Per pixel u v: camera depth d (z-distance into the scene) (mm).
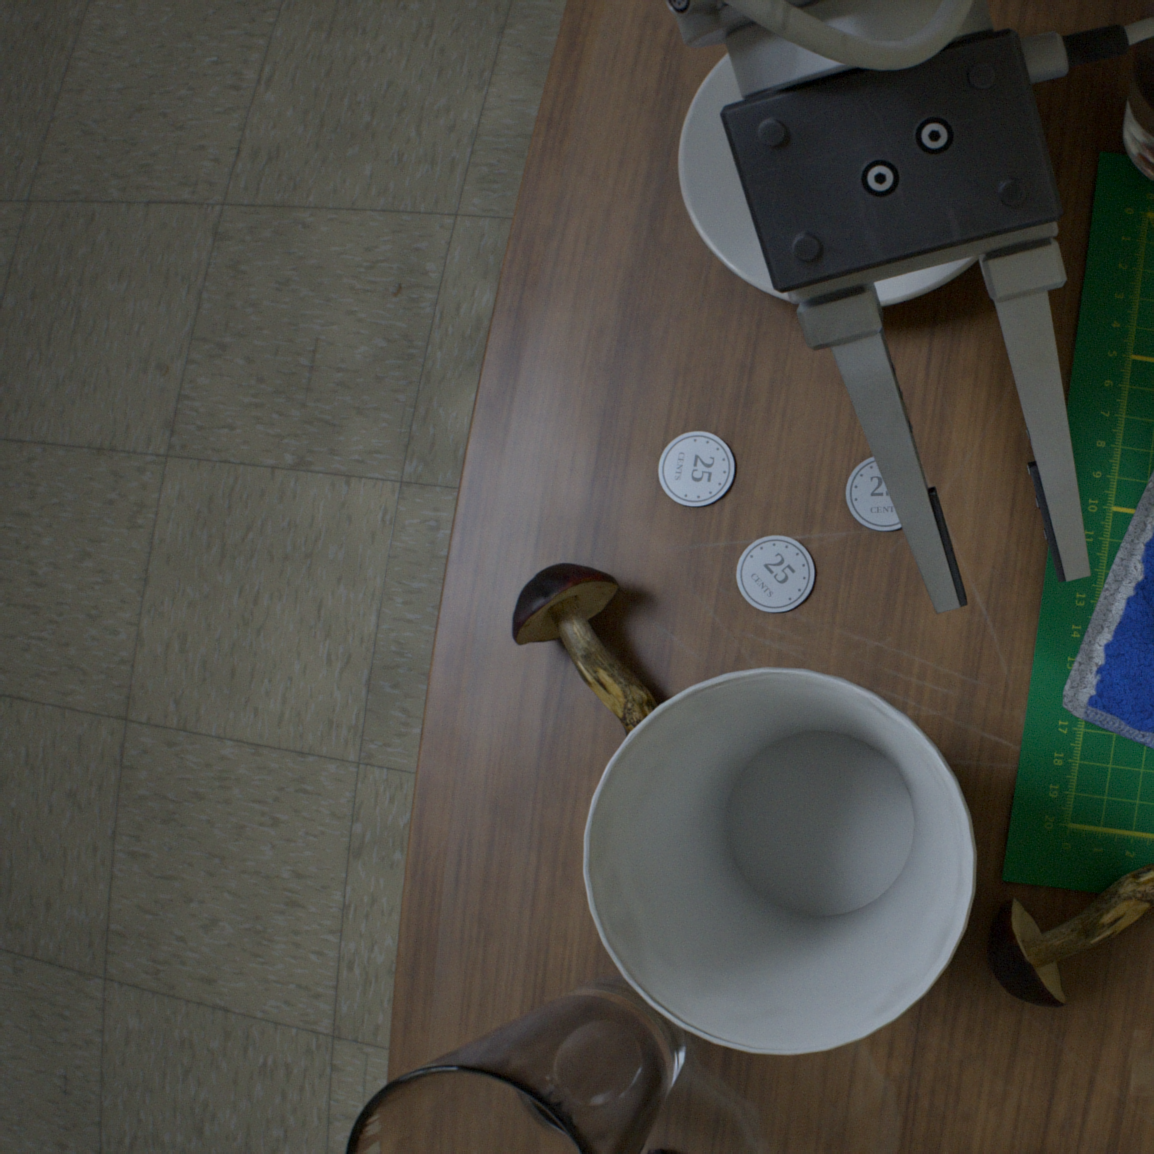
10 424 1283
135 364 1286
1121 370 397
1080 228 401
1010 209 270
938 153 264
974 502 398
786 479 398
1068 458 313
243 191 1293
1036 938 375
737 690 297
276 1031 1260
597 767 395
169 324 1287
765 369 399
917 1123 391
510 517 397
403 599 1277
